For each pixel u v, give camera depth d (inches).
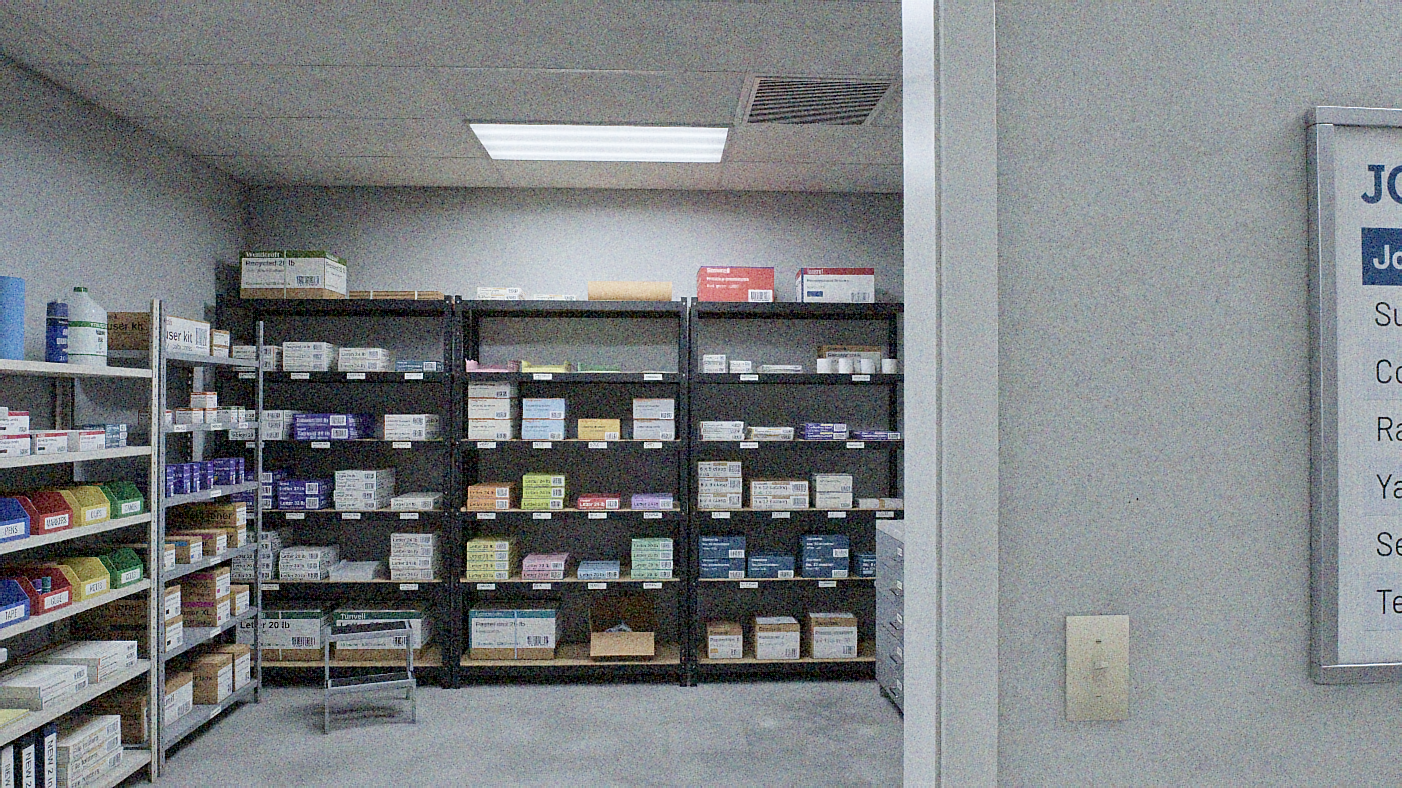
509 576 184.23
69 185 136.87
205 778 134.95
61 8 107.94
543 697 175.17
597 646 183.71
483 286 200.22
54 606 112.29
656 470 201.58
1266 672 37.91
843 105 144.48
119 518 126.53
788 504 186.43
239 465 165.66
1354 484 37.78
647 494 192.26
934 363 37.46
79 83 133.70
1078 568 37.55
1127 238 37.89
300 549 183.08
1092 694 37.28
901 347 204.96
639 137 161.79
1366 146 38.06
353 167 183.46
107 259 146.90
